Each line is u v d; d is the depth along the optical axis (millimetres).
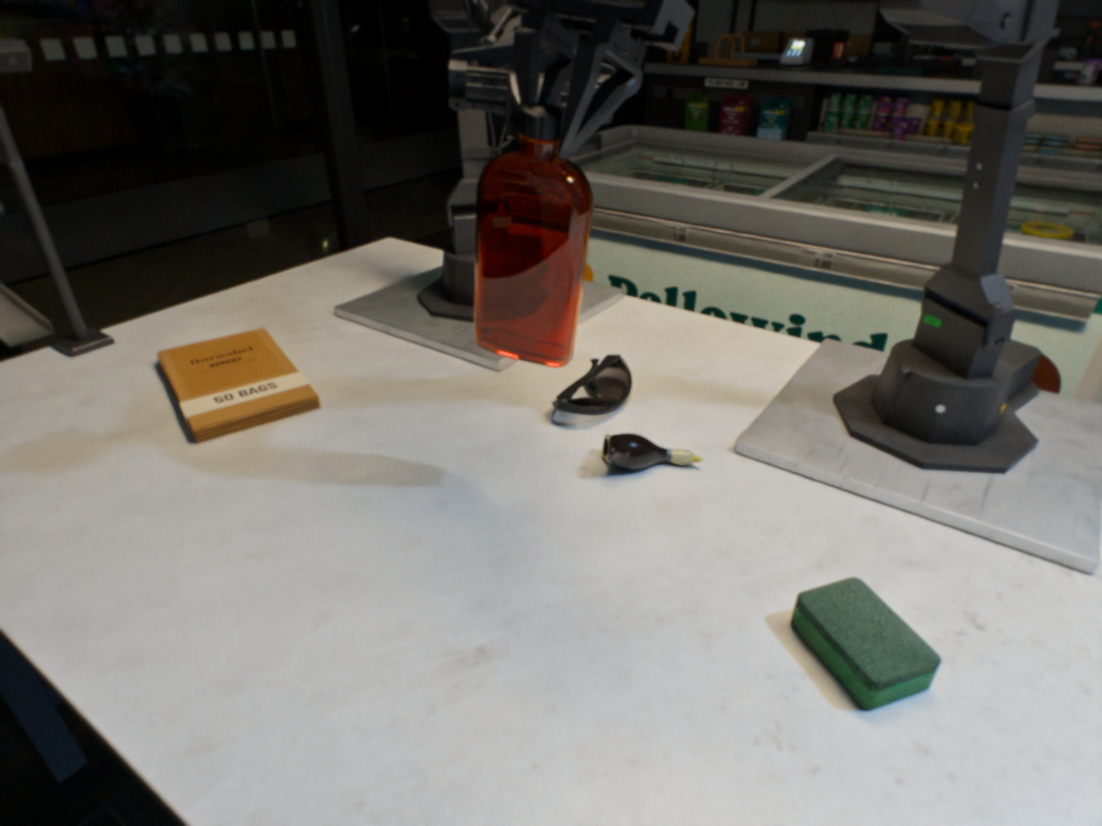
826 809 441
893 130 2869
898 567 630
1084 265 1060
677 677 527
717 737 484
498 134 3589
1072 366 1130
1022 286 1115
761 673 530
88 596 594
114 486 728
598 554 643
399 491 723
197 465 761
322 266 1327
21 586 604
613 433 822
